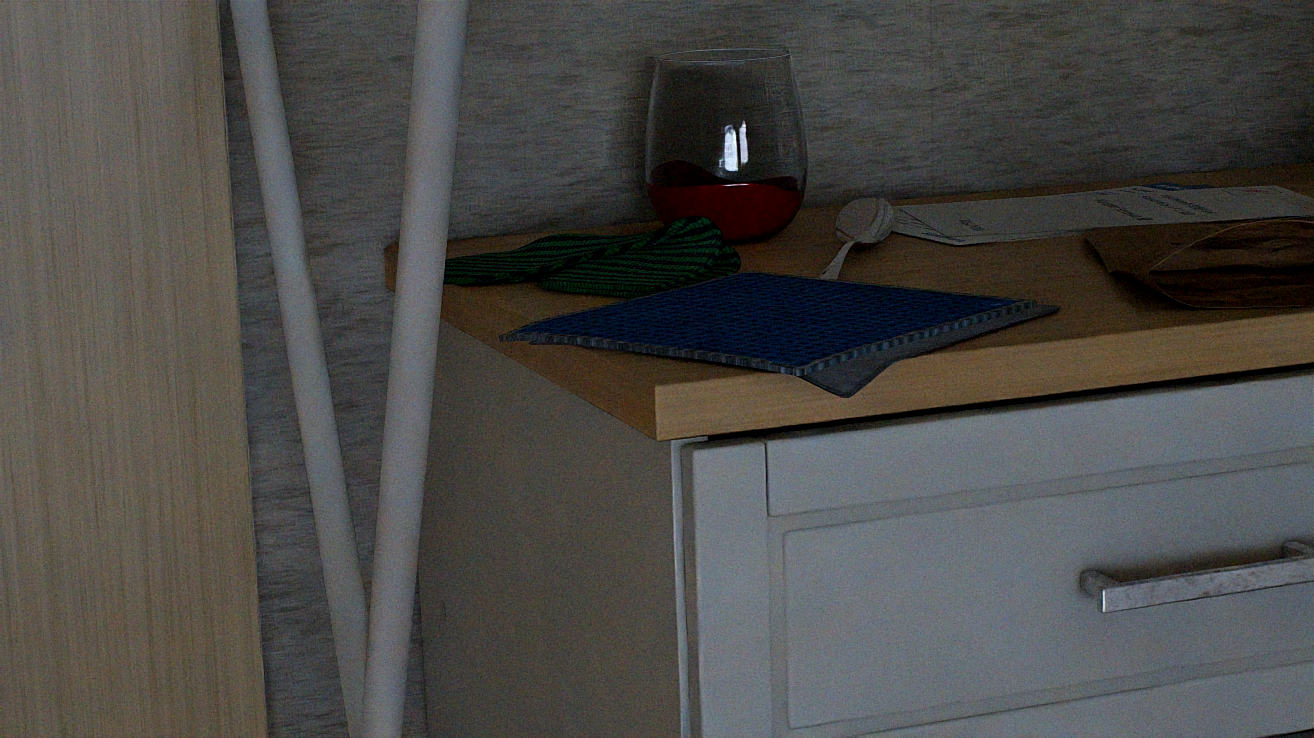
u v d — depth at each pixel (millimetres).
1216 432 1229
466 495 1465
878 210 1476
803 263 1427
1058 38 1696
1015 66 1688
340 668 1303
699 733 1166
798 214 1602
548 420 1312
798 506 1161
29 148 1436
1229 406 1229
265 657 1582
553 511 1320
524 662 1394
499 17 1565
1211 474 1235
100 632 1496
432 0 960
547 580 1341
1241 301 1268
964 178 1689
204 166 1471
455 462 1479
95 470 1479
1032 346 1195
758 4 1620
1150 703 1242
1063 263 1398
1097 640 1226
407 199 1012
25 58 1427
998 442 1190
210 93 1465
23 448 1463
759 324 1236
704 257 1389
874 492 1173
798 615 1170
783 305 1281
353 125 1545
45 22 1427
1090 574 1212
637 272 1380
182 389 1488
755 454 1149
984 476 1191
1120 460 1214
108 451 1479
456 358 1456
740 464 1147
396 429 1072
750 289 1328
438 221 1016
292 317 1338
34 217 1443
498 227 1587
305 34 1526
